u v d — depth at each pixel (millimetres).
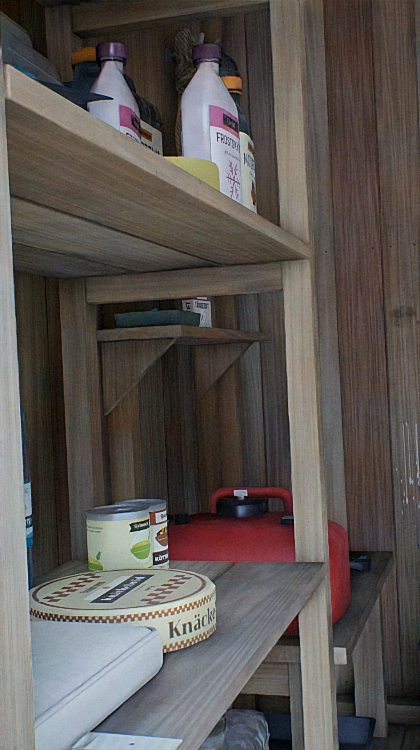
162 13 1489
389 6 2343
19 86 542
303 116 1427
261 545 1613
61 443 1645
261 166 2440
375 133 2357
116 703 811
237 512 1707
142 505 1295
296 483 1438
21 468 528
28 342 1544
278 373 2437
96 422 1554
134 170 736
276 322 2436
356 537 2387
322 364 2404
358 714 2253
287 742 2227
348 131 2376
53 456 1617
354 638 1627
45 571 1566
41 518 1561
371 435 2373
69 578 1154
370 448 2374
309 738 1440
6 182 526
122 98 1165
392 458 2369
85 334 1530
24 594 525
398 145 2342
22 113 562
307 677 1439
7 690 503
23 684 520
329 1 2383
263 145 2437
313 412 1429
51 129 601
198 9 1472
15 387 525
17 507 522
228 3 1459
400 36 2337
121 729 801
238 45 2450
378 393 2366
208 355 2238
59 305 1662
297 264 1432
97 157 685
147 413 2066
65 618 995
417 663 2351
